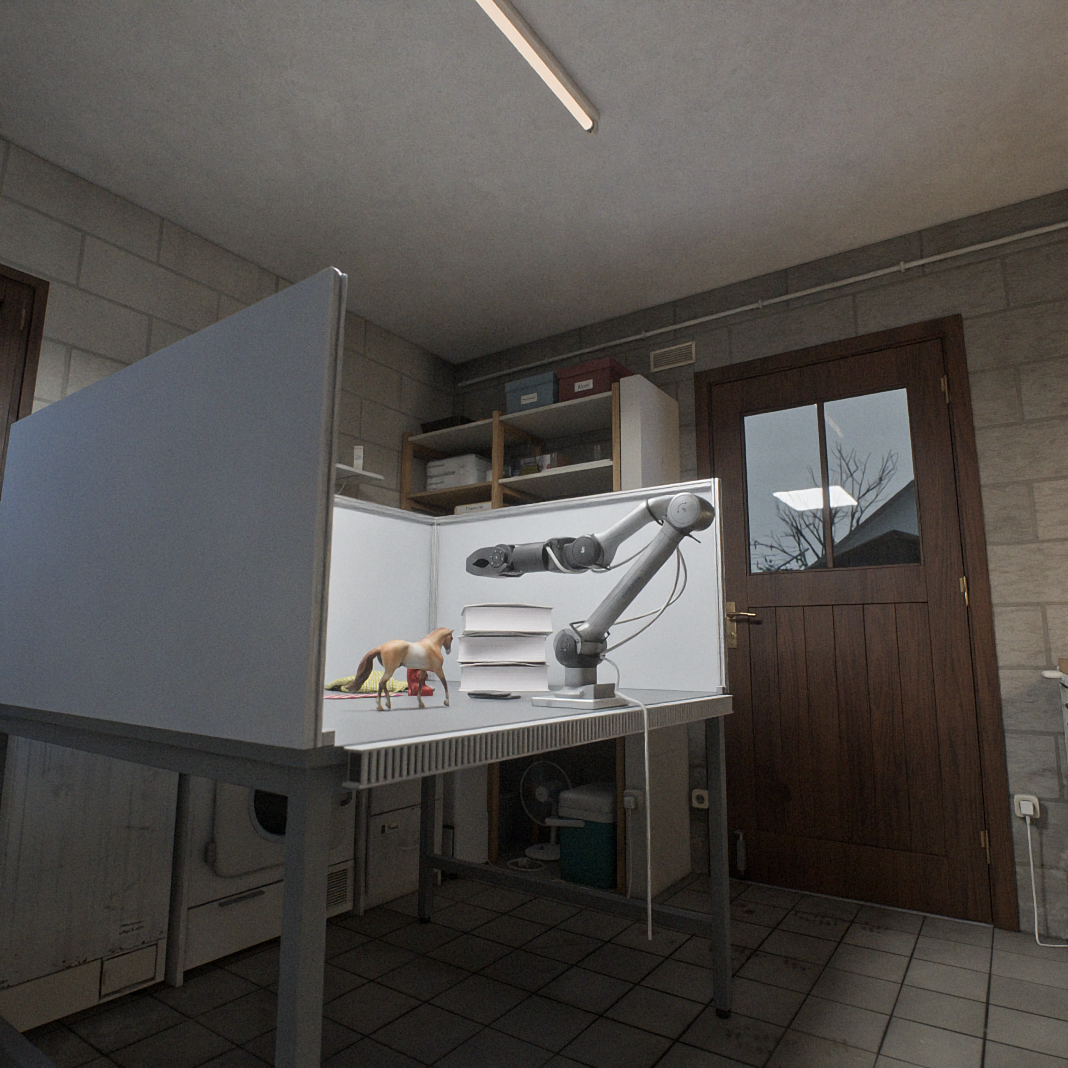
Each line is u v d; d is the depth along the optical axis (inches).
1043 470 91.51
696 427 120.39
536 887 80.11
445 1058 59.45
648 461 110.59
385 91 78.99
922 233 104.16
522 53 70.81
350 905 91.43
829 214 101.00
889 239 106.82
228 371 38.13
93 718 42.46
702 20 69.55
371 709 50.13
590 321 135.32
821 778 102.14
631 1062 59.01
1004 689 90.66
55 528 49.29
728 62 74.64
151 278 100.51
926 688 96.09
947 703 94.14
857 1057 59.47
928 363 101.31
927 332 101.47
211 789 77.45
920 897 92.69
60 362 89.49
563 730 44.81
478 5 68.10
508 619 73.06
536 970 76.32
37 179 88.78
